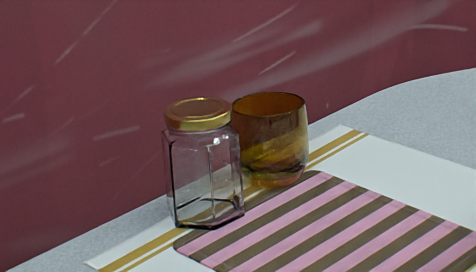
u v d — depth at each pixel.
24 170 1.226
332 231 1.067
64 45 1.219
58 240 1.295
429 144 1.254
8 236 1.235
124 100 1.313
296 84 1.560
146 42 1.313
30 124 1.214
